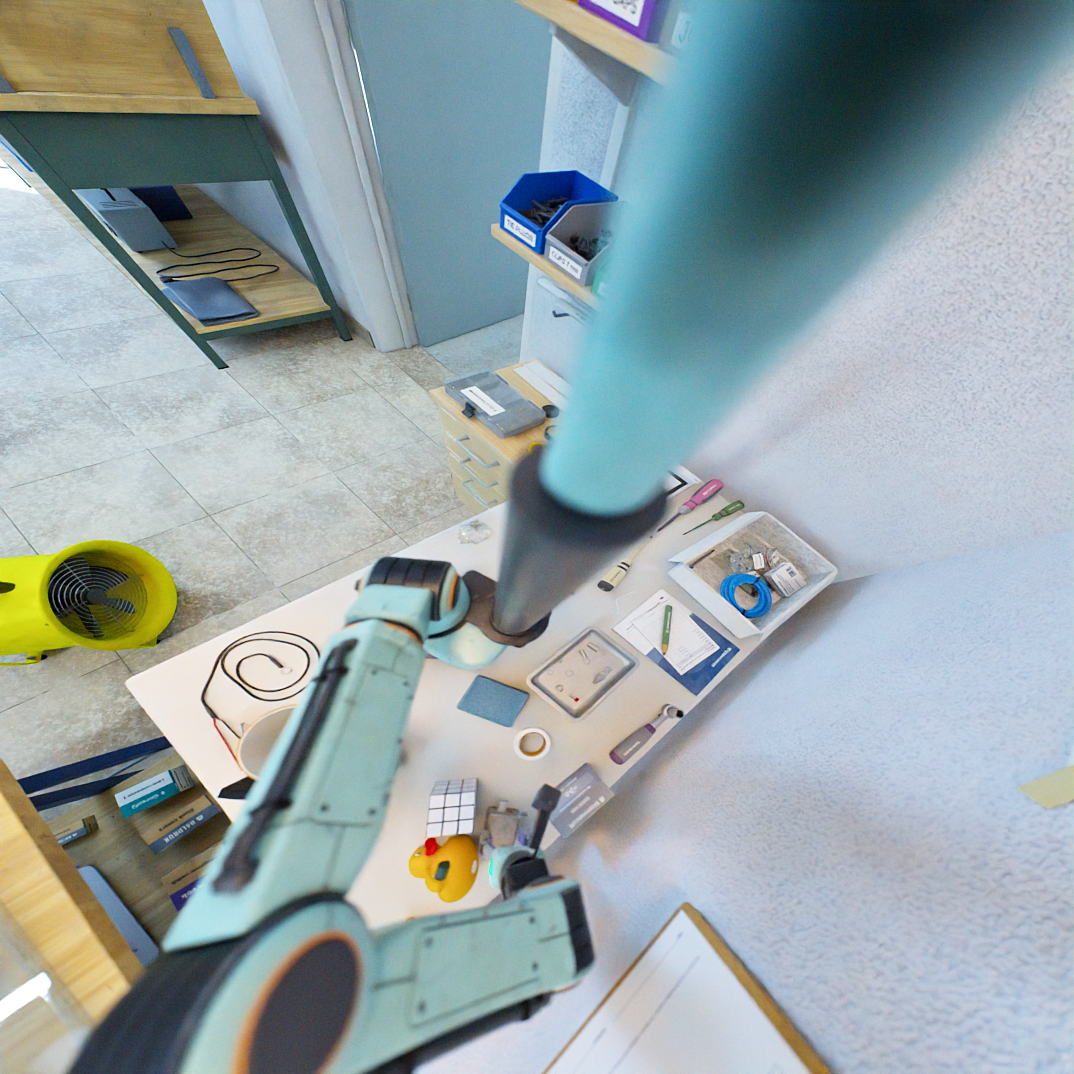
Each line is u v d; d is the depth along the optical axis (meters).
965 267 0.431
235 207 1.807
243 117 1.066
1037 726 0.313
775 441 0.743
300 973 0.124
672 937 0.320
